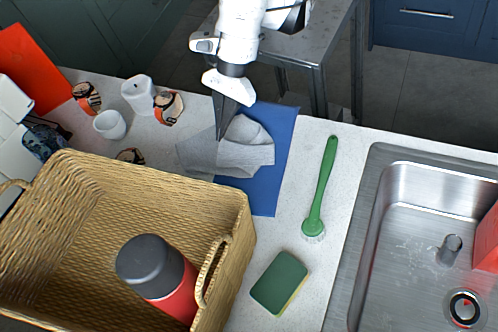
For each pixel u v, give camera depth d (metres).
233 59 0.838
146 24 2.246
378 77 2.261
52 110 1.079
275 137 0.988
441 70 2.260
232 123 1.013
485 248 0.884
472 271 0.964
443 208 1.030
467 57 2.275
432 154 0.937
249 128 0.992
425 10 2.057
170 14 2.499
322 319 0.768
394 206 1.060
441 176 0.934
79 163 0.832
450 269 0.969
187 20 2.604
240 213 0.707
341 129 0.993
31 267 0.790
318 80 1.229
